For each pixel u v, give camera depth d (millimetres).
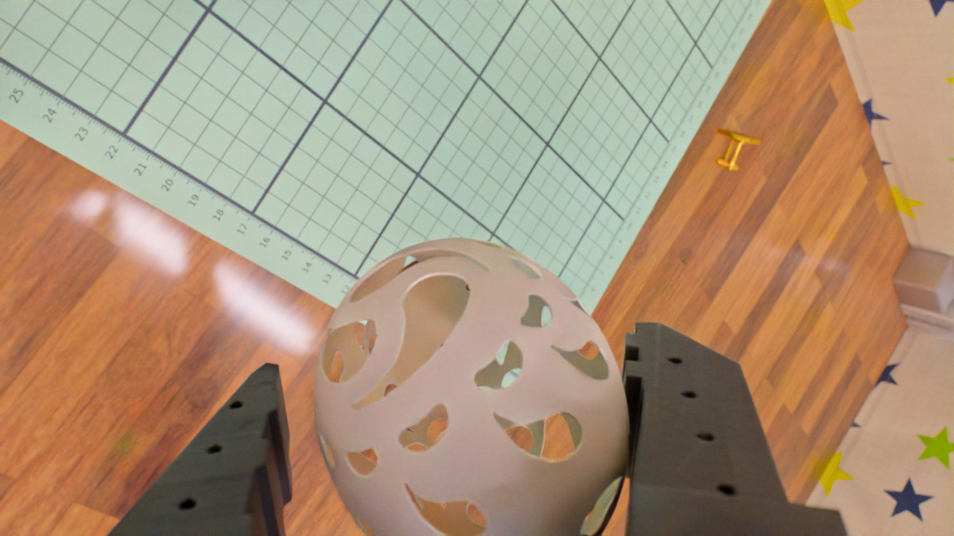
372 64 260
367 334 119
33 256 214
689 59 359
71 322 225
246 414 89
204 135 232
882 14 401
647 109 351
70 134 209
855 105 471
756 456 77
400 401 77
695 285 416
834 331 537
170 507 72
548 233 333
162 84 220
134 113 218
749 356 473
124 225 227
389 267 113
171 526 69
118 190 223
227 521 70
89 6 203
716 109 386
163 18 216
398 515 76
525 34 296
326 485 299
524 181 316
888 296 579
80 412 233
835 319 533
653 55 343
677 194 385
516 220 319
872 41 423
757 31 389
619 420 83
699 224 403
